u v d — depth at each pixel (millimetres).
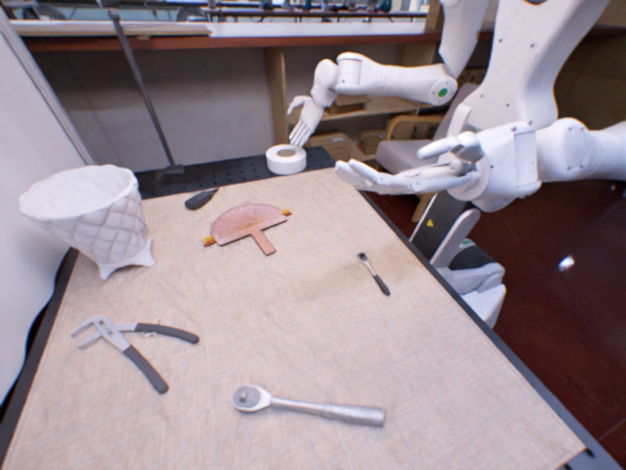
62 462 400
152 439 422
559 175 365
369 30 1892
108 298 606
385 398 473
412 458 414
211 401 462
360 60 787
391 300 624
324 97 875
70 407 451
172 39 1368
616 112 2914
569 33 490
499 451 424
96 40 1267
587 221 2122
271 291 633
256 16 3357
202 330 556
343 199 923
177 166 1034
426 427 444
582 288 1628
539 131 380
